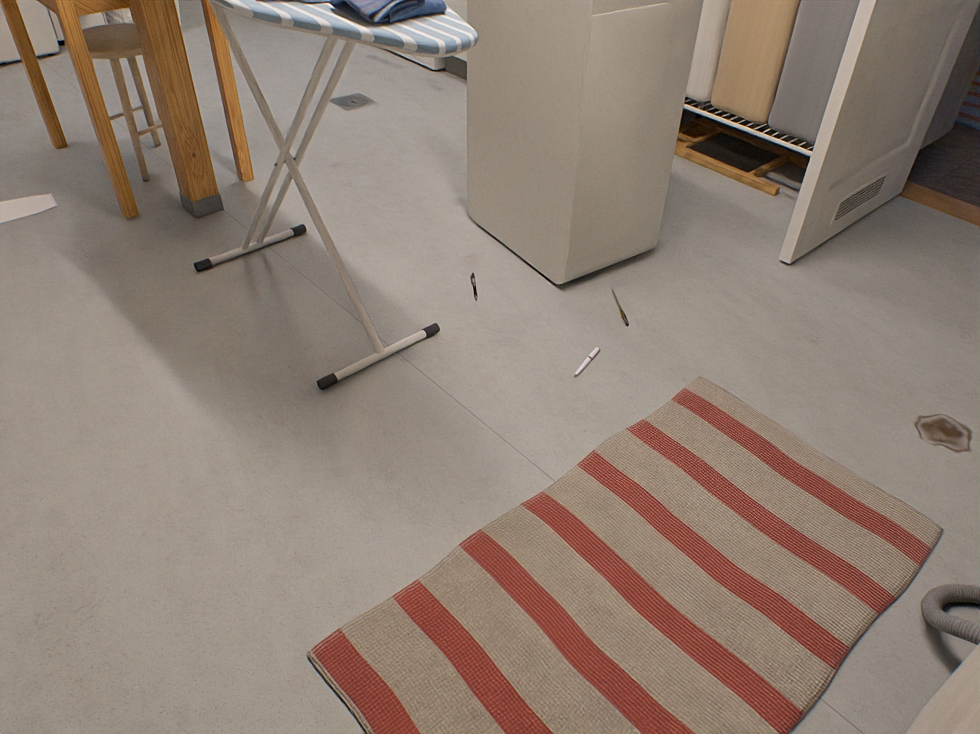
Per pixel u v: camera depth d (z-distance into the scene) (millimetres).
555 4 1780
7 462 1630
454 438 1731
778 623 1382
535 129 2021
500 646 1333
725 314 2141
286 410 1783
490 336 2028
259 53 3723
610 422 1788
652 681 1292
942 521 1588
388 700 1248
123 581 1415
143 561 1450
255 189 2627
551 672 1299
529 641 1342
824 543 1528
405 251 2345
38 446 1669
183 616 1363
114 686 1259
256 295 2139
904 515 1586
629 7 1745
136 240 2345
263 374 1880
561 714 1244
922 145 2990
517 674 1295
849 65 1950
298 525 1528
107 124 2257
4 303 2072
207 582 1419
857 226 2563
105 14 3912
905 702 1282
